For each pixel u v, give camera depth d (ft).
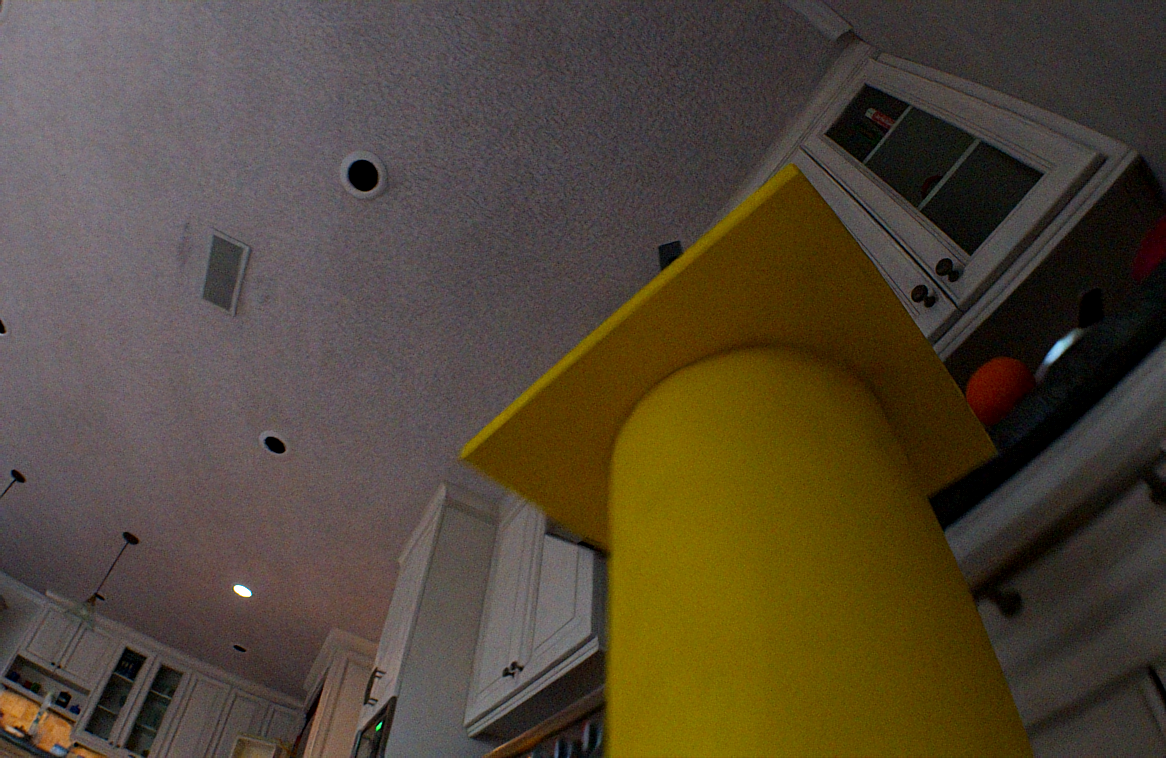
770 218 0.792
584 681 5.350
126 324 7.053
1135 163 2.079
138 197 5.896
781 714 0.475
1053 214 2.404
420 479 8.721
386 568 10.259
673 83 5.264
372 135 5.597
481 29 4.964
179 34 4.773
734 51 5.039
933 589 0.568
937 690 0.463
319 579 10.670
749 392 0.834
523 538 7.498
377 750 5.716
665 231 6.239
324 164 5.775
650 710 0.572
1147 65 1.419
